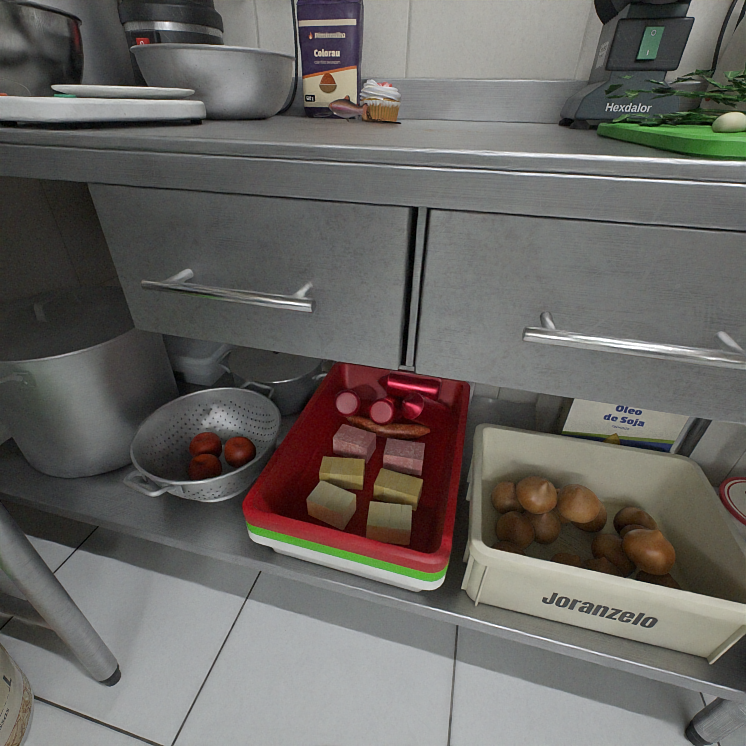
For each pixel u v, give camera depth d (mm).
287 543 649
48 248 1061
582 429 829
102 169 356
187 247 391
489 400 1133
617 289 314
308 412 852
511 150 277
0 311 851
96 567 934
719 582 625
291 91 876
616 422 799
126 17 691
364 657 793
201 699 732
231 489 769
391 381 939
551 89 765
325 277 371
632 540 648
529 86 771
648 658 607
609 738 698
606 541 697
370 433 869
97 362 770
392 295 364
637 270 303
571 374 361
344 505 713
